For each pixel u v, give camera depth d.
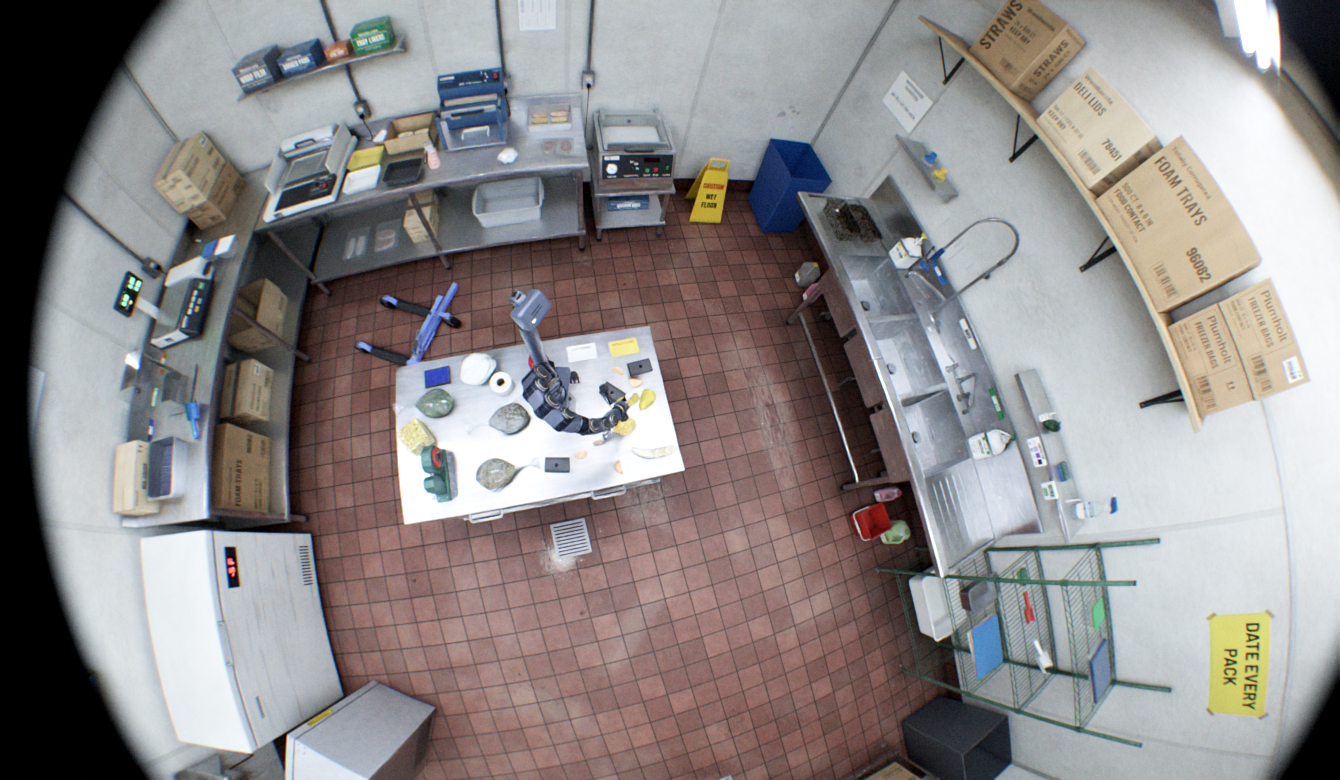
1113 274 1.197
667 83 2.181
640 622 2.118
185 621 0.665
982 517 1.952
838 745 2.098
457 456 1.362
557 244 2.783
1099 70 0.900
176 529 0.928
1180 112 0.668
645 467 1.556
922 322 2.275
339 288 2.185
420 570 1.853
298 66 0.939
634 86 2.142
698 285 2.983
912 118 2.000
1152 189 0.765
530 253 2.699
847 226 2.378
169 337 0.916
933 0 1.470
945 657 2.469
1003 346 1.867
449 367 1.451
